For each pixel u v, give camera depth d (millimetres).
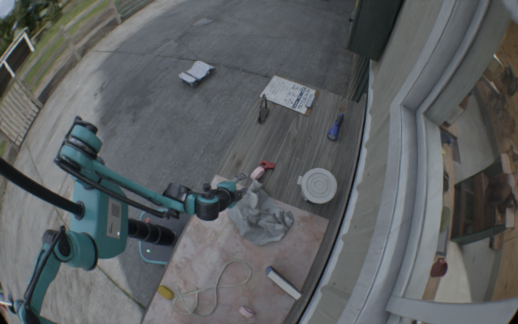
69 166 300
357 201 764
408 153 470
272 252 807
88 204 611
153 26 3591
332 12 3626
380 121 808
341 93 2360
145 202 1774
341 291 483
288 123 1113
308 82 2446
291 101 1180
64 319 858
